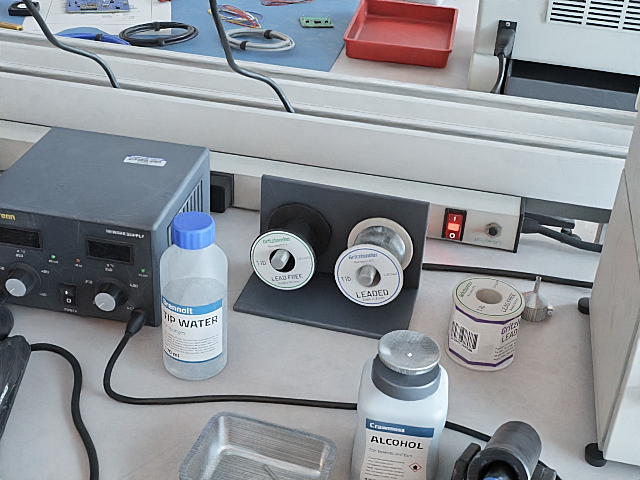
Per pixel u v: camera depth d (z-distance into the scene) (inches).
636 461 25.47
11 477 24.58
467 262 34.86
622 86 49.52
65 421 26.46
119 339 29.77
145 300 29.26
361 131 36.10
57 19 55.14
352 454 24.74
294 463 25.21
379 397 23.18
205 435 24.51
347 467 25.53
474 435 26.72
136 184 30.06
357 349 30.00
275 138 37.06
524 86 45.99
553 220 95.22
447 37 56.22
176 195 29.69
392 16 58.67
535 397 28.48
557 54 46.47
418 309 32.09
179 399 27.23
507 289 29.63
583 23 45.33
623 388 24.40
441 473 25.54
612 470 26.02
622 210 28.43
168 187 30.01
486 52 47.33
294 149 37.12
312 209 31.85
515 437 22.83
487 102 39.85
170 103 37.27
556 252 35.84
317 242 32.35
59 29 53.71
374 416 23.13
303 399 27.50
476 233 35.53
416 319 31.59
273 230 30.25
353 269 30.16
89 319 30.58
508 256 35.39
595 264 35.25
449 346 29.86
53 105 38.48
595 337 29.70
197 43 53.08
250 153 37.64
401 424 23.12
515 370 29.54
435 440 23.49
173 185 30.14
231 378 28.44
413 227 31.42
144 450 25.66
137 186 29.95
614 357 25.86
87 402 27.18
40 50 41.29
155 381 28.13
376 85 40.16
